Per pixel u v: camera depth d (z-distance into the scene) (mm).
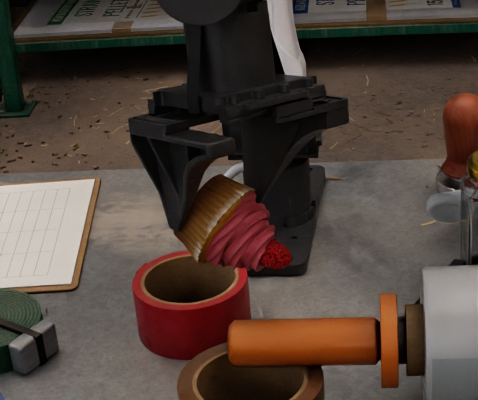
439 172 1205
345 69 3772
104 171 1292
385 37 4001
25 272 1105
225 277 1017
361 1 3791
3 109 3681
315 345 847
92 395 937
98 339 1006
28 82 3888
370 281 1055
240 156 1112
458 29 3639
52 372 968
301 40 4032
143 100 3673
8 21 3537
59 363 979
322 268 1081
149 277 1004
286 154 850
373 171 1243
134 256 1125
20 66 4027
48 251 1137
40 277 1095
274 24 1037
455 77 3651
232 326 861
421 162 1253
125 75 3871
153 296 1016
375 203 1181
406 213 1159
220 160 3258
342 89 3631
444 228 1127
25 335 968
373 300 1027
